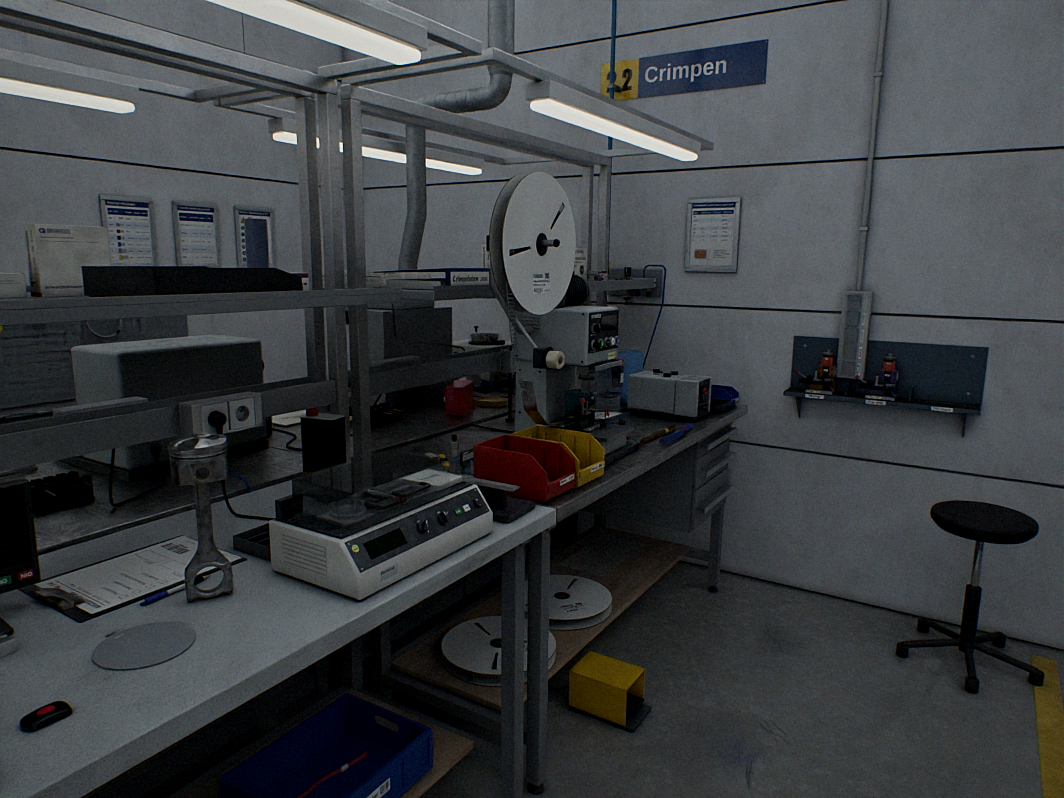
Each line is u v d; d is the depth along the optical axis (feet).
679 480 9.581
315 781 5.953
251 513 5.833
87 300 4.125
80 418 5.318
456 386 9.565
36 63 6.192
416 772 5.998
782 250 10.595
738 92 10.592
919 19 9.288
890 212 9.786
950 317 9.654
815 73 10.017
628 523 12.623
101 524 5.555
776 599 10.857
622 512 10.107
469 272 7.126
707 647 9.474
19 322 3.848
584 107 6.944
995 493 9.625
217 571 4.744
